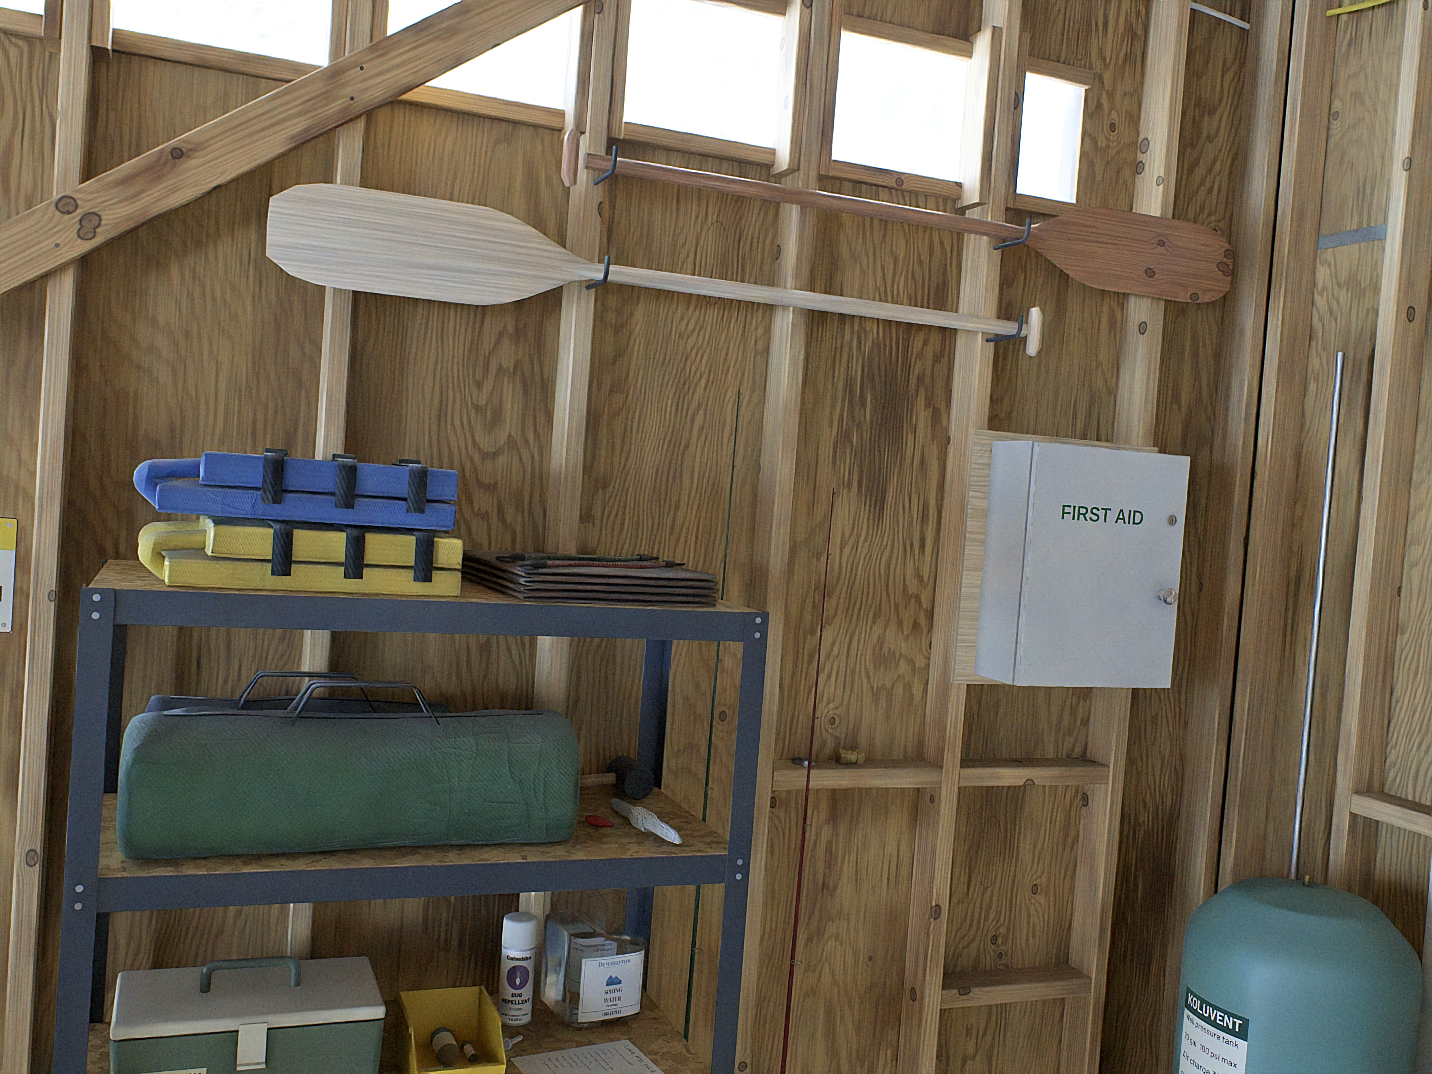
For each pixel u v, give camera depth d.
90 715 1.608
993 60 2.543
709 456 2.464
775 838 2.563
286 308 2.170
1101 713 2.782
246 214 2.139
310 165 2.171
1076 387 2.762
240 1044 1.745
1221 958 2.254
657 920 2.481
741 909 1.951
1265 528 2.806
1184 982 2.357
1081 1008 2.788
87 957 1.623
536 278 2.159
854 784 2.521
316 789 1.746
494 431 2.311
